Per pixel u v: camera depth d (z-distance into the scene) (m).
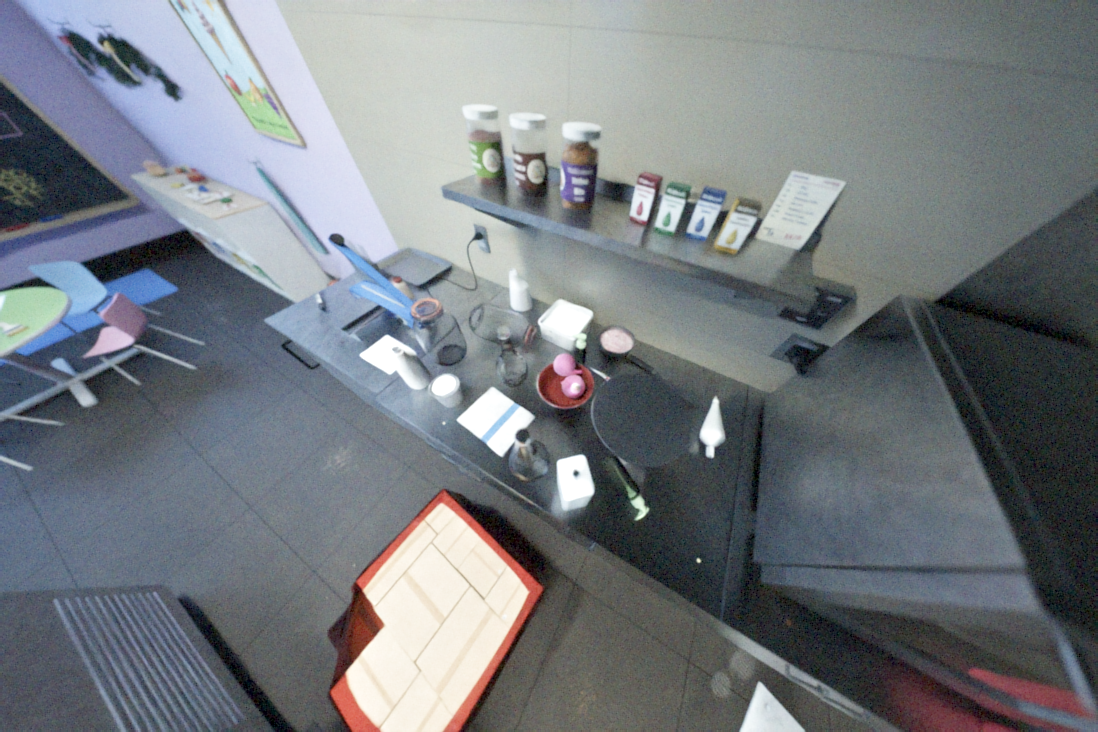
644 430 0.738
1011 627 0.278
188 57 1.252
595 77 0.607
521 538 1.397
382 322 1.103
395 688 0.768
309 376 1.939
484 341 1.070
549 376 0.924
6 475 1.402
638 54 0.549
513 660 1.118
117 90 1.928
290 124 1.207
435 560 0.962
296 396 1.831
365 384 0.912
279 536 1.332
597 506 0.718
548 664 1.118
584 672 1.109
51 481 1.403
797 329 0.785
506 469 0.764
